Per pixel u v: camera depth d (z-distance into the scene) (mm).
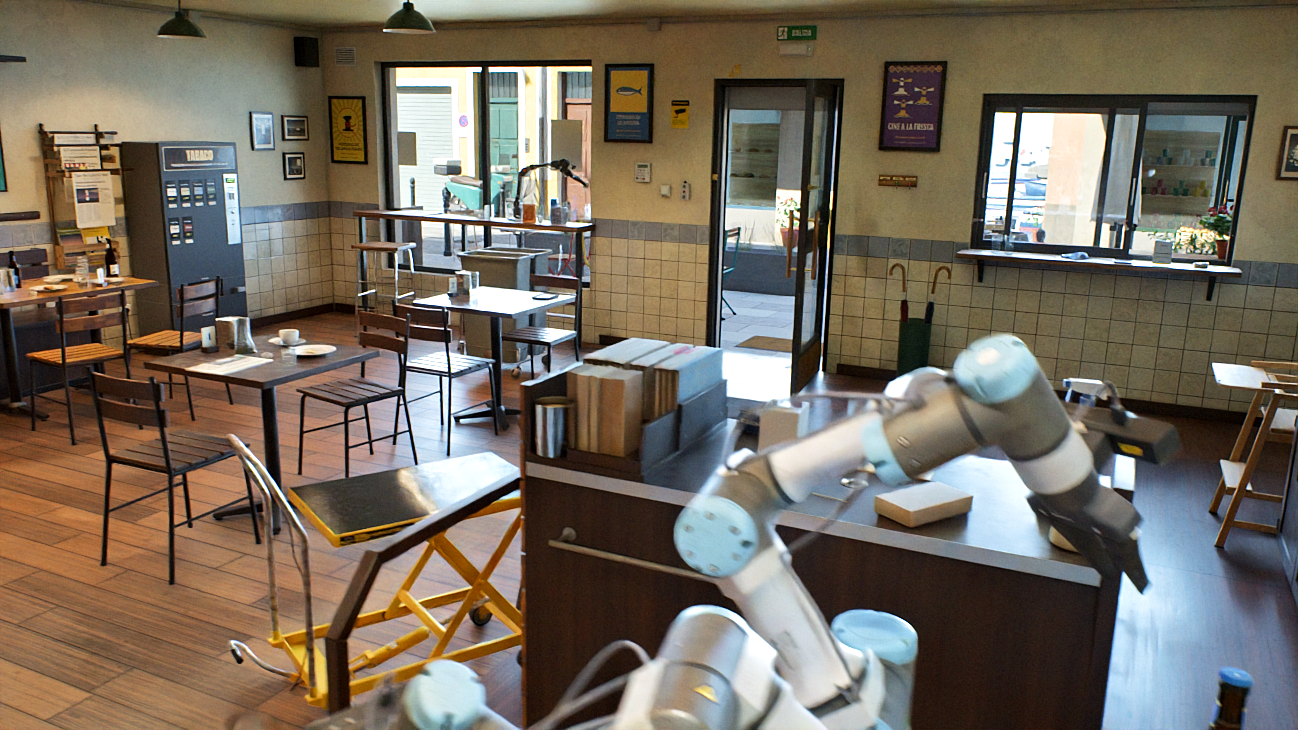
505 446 5686
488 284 7094
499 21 8204
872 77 7026
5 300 5668
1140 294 6550
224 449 4112
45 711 3064
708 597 2326
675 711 685
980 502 2257
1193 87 6197
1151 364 6602
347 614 1986
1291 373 6264
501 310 5690
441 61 8678
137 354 7701
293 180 8979
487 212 8370
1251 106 6139
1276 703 3253
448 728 849
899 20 6874
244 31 8309
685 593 2352
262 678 3271
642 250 8072
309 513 3020
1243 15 6013
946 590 2073
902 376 7046
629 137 7918
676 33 7592
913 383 974
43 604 3734
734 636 802
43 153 6900
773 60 7308
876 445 885
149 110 7605
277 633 3221
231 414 6189
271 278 8883
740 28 7369
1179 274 6429
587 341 8464
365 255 9064
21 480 4995
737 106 7816
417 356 7835
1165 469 5536
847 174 7234
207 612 3700
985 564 2012
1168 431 867
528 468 2463
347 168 9232
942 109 6843
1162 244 6300
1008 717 2068
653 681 730
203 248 7660
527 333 6541
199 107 8002
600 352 2646
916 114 6935
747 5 6801
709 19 7458
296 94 8893
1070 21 6421
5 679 3233
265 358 4412
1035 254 6769
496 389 6156
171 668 3319
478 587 3183
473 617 3617
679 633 803
